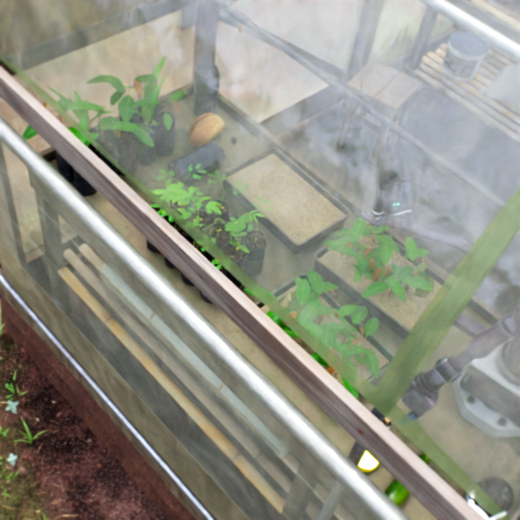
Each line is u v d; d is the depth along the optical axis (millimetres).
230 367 1514
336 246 2146
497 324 1563
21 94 1783
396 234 2335
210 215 2167
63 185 1760
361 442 1378
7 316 2902
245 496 2591
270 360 2030
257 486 2316
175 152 2508
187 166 2351
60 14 2286
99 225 1695
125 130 2220
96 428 2662
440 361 1697
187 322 1567
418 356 1243
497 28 3337
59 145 1751
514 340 1834
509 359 1843
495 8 3364
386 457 1337
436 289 2195
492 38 1147
